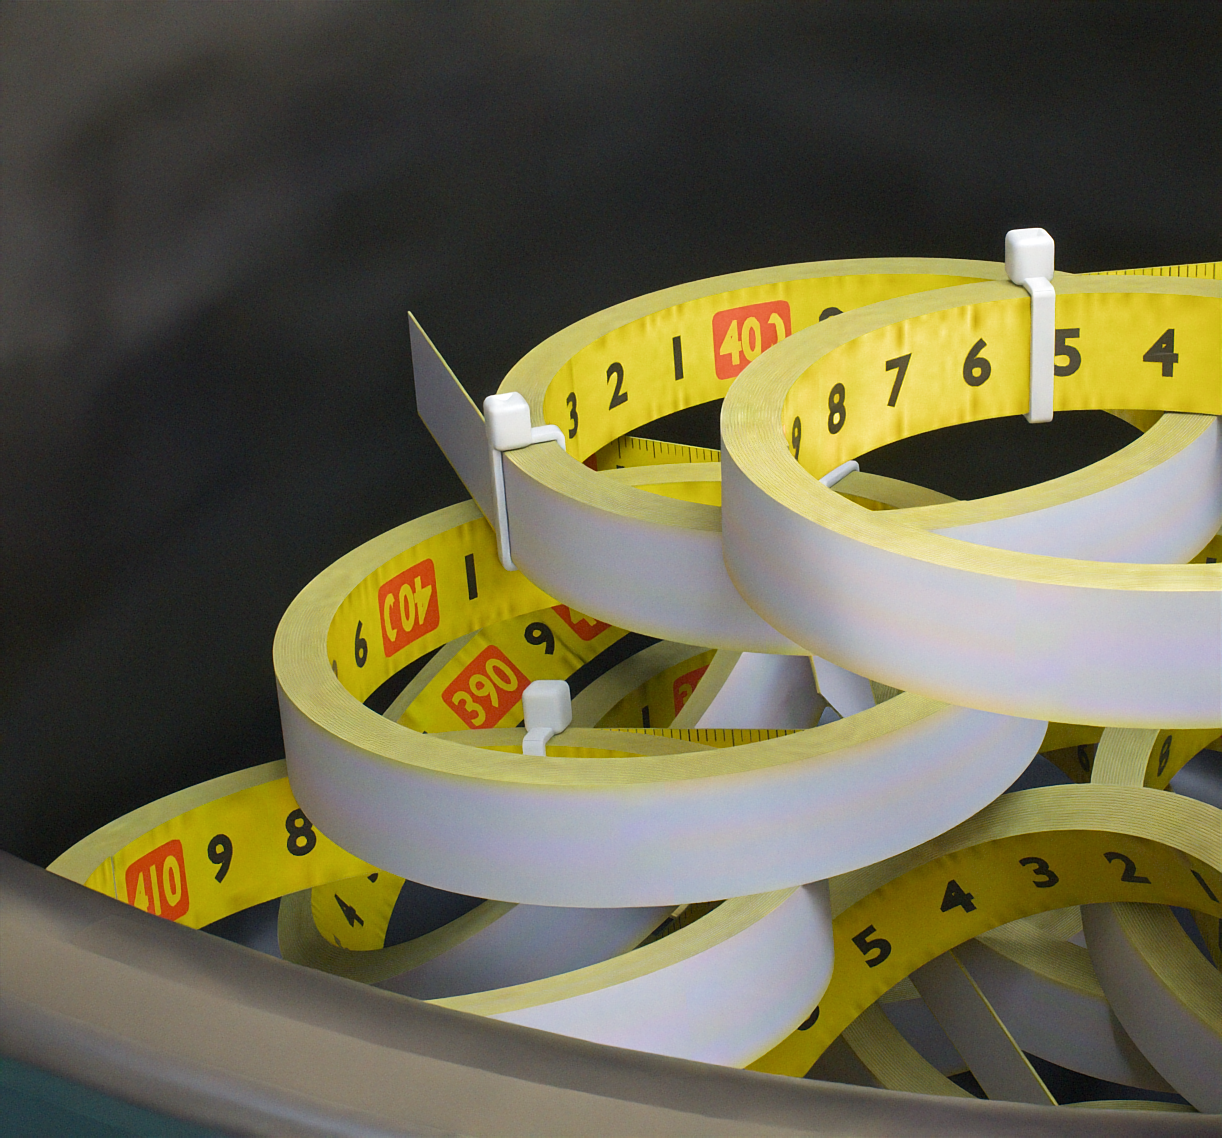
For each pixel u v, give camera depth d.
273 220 0.436
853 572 0.324
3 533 0.414
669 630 0.373
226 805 0.391
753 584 0.340
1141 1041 0.379
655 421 0.484
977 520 0.364
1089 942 0.389
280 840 0.396
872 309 0.379
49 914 0.170
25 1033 0.161
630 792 0.345
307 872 0.398
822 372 0.367
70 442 0.422
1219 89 0.452
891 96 0.460
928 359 0.379
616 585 0.375
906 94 0.460
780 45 0.455
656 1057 0.168
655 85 0.454
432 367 0.422
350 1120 0.158
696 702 0.413
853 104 0.461
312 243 0.442
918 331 0.377
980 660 0.319
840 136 0.463
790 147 0.463
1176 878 0.367
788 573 0.332
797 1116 0.162
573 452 0.416
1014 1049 0.380
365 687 0.397
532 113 0.450
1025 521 0.365
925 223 0.471
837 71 0.458
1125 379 0.386
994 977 0.392
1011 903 0.381
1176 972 0.371
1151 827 0.364
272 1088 0.159
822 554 0.327
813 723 0.418
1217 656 0.314
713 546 0.366
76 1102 0.162
